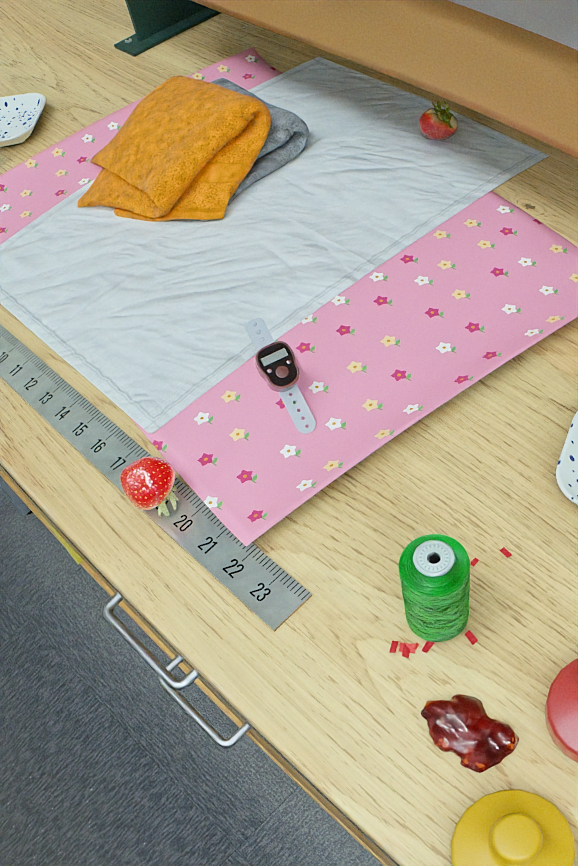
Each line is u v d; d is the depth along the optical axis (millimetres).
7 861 1356
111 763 1422
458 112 724
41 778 1409
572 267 640
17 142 716
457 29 480
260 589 533
